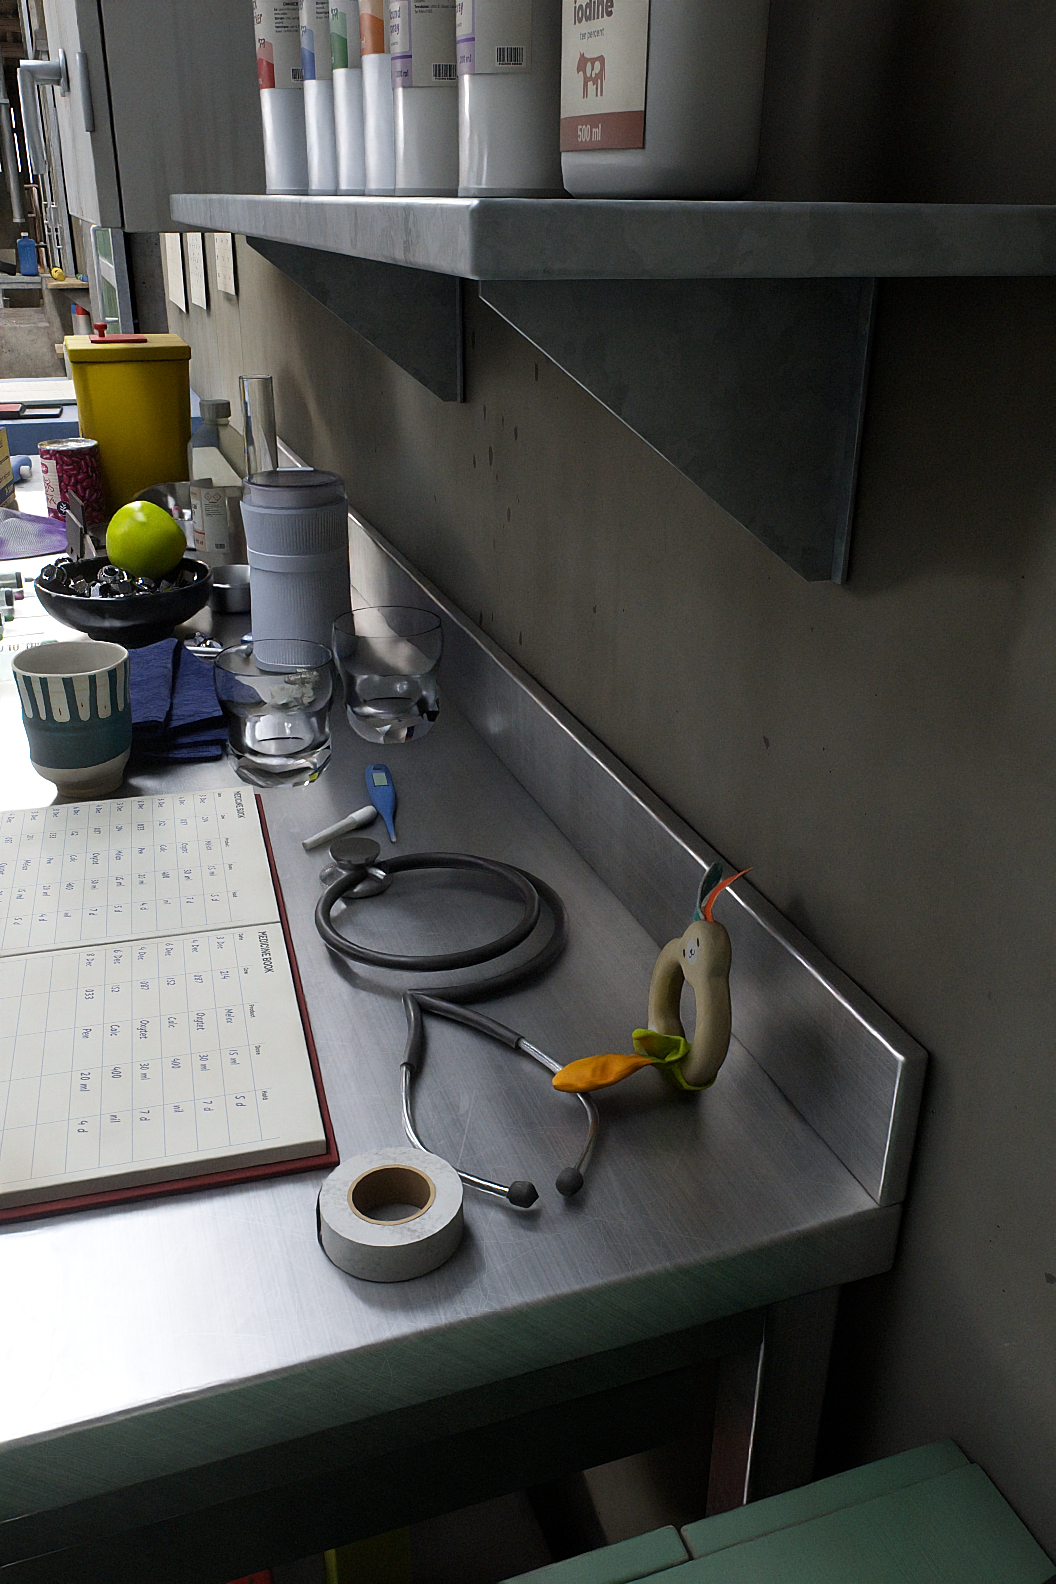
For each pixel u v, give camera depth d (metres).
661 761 0.768
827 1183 0.586
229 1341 0.501
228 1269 0.535
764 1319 0.596
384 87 0.683
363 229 0.449
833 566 0.559
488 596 1.047
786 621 0.612
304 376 1.667
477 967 0.747
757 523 0.539
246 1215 0.563
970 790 0.499
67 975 0.710
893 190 0.495
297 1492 0.595
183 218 0.949
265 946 0.740
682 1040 0.624
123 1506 0.509
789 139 0.557
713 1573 0.502
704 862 0.696
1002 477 0.459
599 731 0.856
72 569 1.329
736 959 0.672
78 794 0.947
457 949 0.764
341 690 1.162
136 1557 0.577
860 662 0.558
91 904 0.781
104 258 4.701
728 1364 0.646
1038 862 0.467
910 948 0.550
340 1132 0.614
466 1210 0.567
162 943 0.742
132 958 0.727
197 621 1.345
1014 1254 0.510
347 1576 1.067
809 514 0.546
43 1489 0.472
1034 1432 0.513
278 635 1.164
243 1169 0.584
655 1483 0.944
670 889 0.740
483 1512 1.202
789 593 0.606
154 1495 0.512
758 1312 0.592
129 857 0.837
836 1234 0.566
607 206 0.351
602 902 0.817
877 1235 0.576
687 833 0.726
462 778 0.989
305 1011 0.697
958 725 0.500
